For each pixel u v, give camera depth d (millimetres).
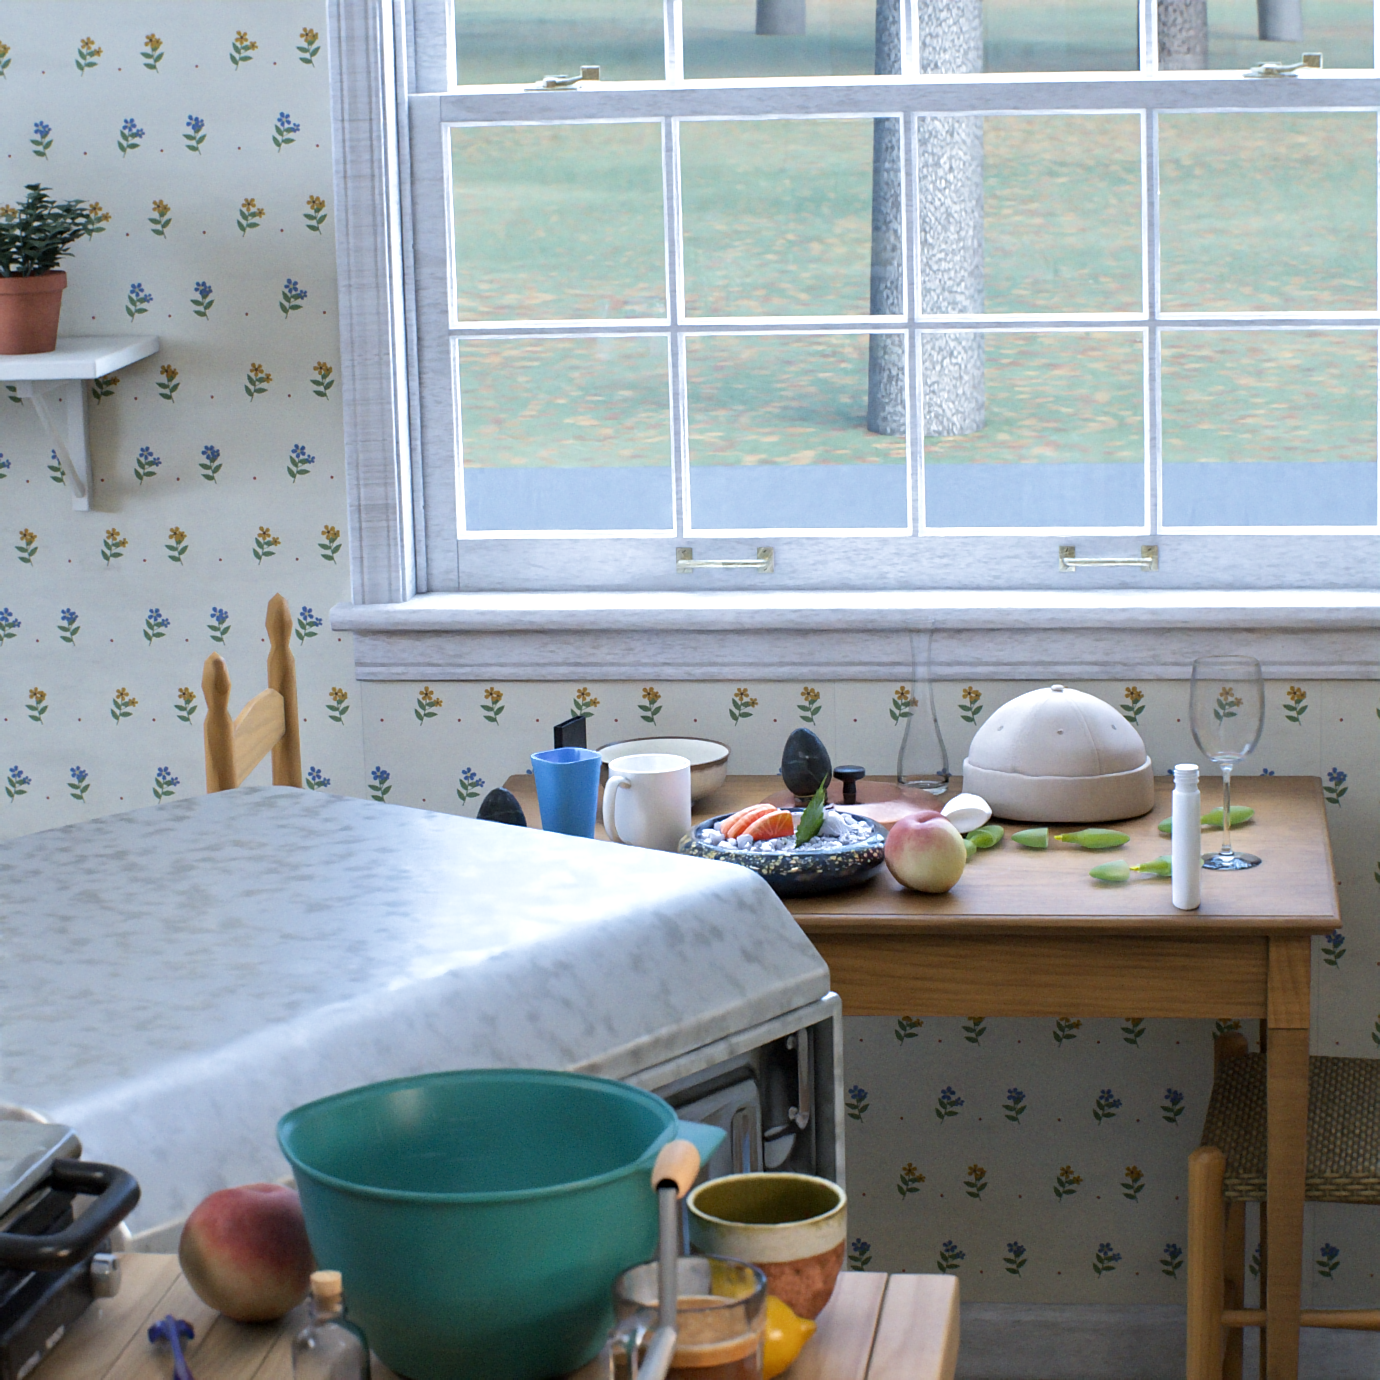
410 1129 2036
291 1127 1972
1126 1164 4187
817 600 4100
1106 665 4063
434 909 2669
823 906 3534
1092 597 4070
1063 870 3639
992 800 3847
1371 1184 3582
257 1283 1994
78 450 4164
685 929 2671
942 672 4089
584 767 3741
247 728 3799
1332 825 4075
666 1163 1725
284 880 2764
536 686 4168
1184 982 3505
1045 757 3816
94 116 4104
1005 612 4033
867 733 4126
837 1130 2764
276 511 4168
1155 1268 4208
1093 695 4082
